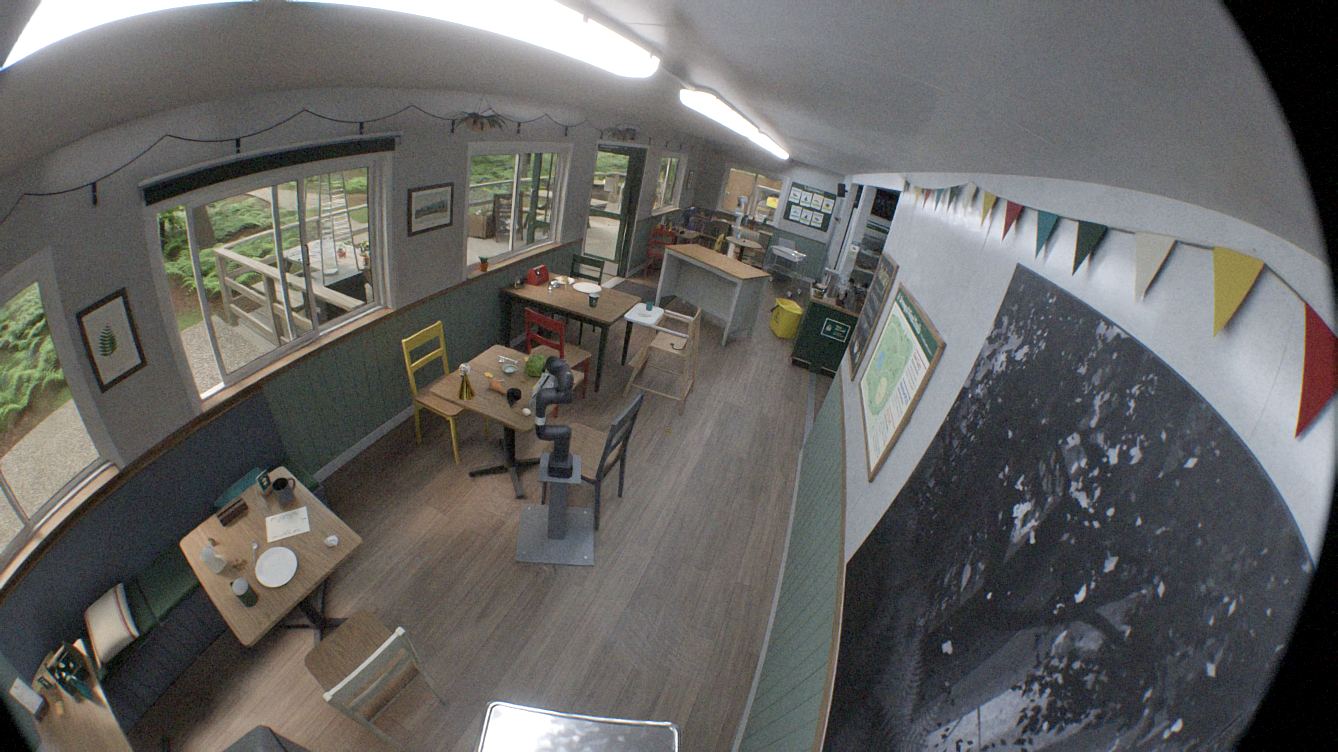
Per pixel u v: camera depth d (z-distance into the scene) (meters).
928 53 0.401
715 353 5.081
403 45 0.867
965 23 0.263
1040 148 0.524
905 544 1.069
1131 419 0.356
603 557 2.513
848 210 6.167
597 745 1.009
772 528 2.895
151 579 1.080
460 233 3.118
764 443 3.735
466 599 2.094
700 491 3.125
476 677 1.728
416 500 2.595
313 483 1.963
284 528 1.395
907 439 1.387
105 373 0.915
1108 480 0.381
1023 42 0.226
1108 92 0.187
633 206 6.239
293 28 0.491
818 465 2.738
